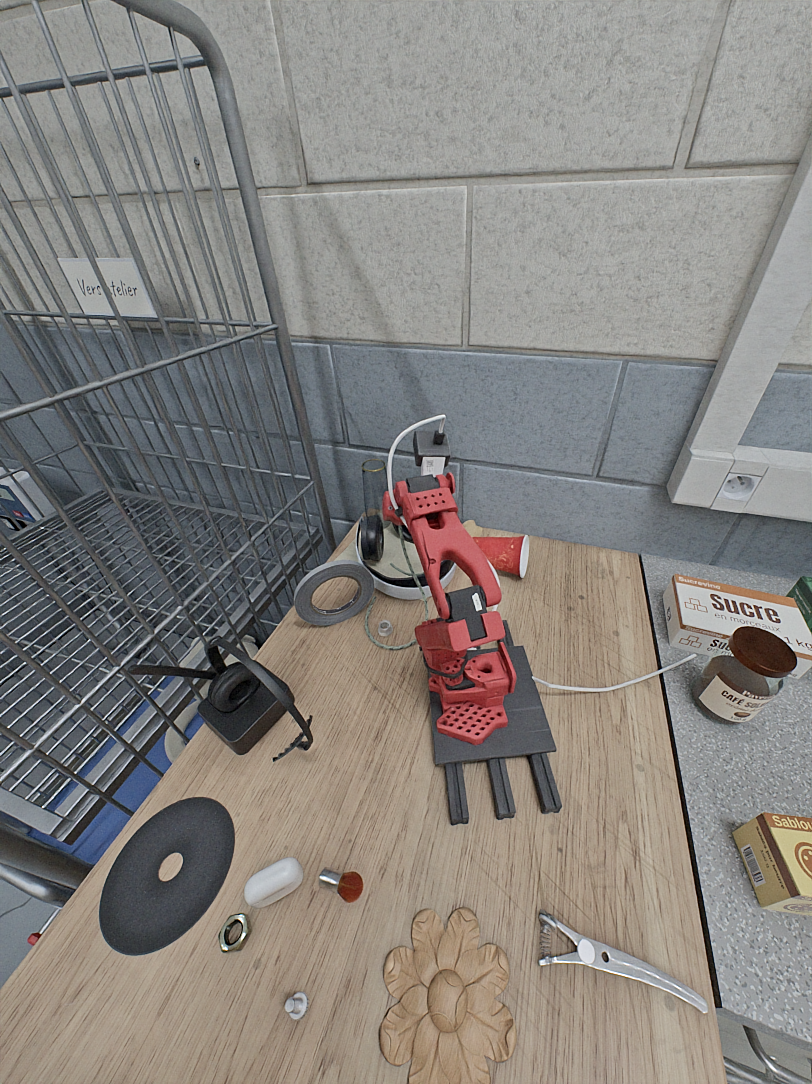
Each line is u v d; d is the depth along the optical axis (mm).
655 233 488
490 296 583
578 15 406
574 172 480
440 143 498
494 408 685
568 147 466
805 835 355
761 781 448
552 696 535
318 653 596
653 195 468
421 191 534
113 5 513
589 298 548
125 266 657
